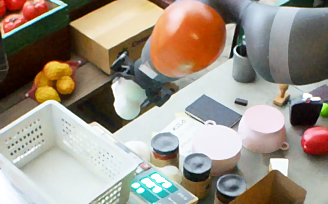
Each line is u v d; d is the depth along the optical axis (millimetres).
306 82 1006
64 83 1912
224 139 1570
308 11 974
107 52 1966
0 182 1247
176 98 1767
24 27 1826
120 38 1995
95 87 2000
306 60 966
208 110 1722
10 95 1954
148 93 1289
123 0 2149
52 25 1912
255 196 1325
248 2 1048
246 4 1049
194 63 1058
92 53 2039
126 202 1236
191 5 1043
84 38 2019
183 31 1014
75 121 1223
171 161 1511
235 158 1548
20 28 1819
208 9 1057
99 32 2011
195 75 3215
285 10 987
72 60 2087
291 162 1633
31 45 1904
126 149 1387
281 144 1657
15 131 1213
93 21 2053
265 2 3736
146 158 1523
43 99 1876
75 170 1278
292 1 1952
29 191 1178
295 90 1827
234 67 1809
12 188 1239
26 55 1913
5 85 1917
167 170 1486
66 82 1915
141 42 2062
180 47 1031
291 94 1814
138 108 1346
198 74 3222
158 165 1521
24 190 1205
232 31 3501
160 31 1053
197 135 1573
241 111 1749
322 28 956
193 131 1683
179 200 1292
